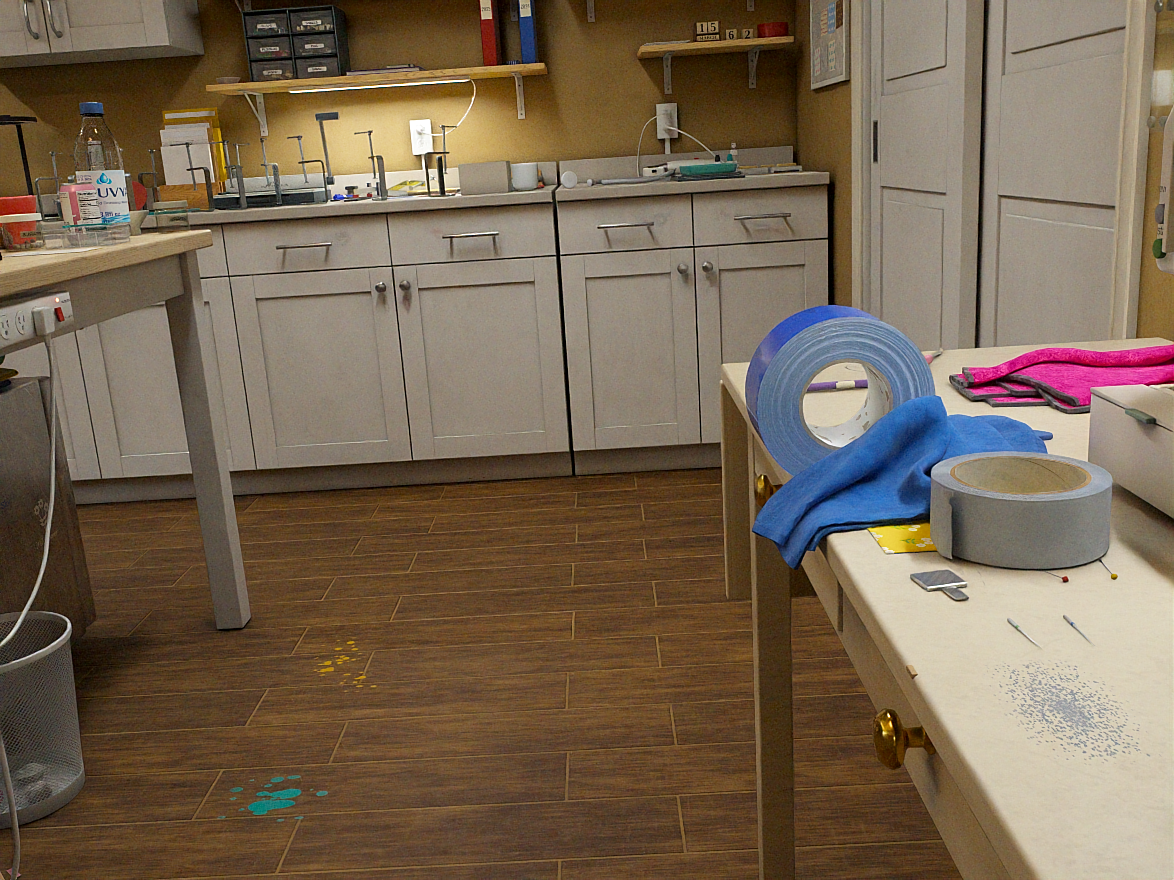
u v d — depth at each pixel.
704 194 3.272
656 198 3.277
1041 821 0.433
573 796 1.784
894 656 0.592
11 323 1.565
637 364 3.411
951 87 2.222
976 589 0.655
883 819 1.671
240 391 3.435
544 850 1.649
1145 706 0.513
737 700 2.059
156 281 2.185
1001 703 0.524
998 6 2.061
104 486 3.595
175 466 3.498
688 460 3.557
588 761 1.883
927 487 0.773
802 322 0.845
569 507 3.251
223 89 3.558
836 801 1.724
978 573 0.679
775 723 1.434
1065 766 0.469
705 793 1.770
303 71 3.700
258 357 3.407
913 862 1.568
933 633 0.601
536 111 3.806
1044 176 1.898
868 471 0.809
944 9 2.242
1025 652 0.573
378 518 3.265
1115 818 0.432
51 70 3.785
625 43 3.748
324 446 3.478
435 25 3.738
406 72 3.540
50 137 3.841
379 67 3.774
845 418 1.074
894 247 2.725
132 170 3.867
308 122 3.822
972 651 0.578
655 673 2.184
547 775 1.849
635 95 3.790
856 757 1.842
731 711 2.019
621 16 3.726
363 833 1.721
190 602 2.710
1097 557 0.685
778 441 0.845
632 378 3.423
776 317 3.371
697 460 3.557
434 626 2.475
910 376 0.832
